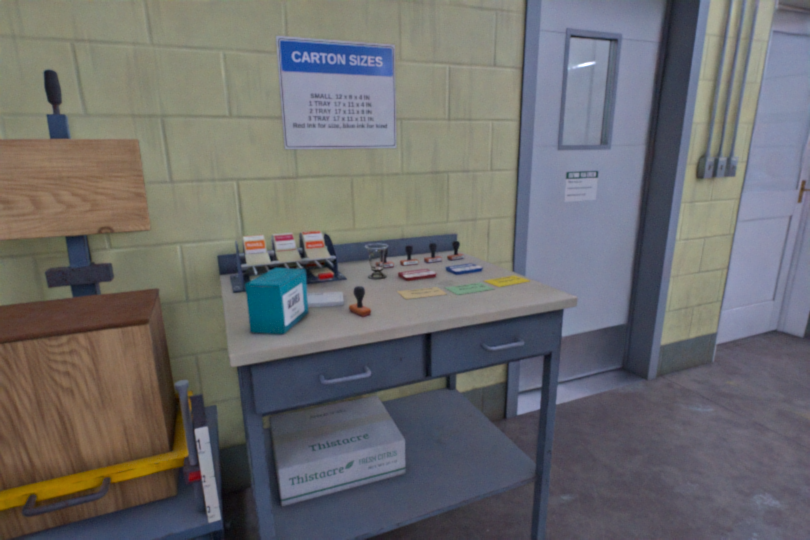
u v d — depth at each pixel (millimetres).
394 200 1801
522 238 2068
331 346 1047
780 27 2621
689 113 2278
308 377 1063
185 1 1390
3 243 1360
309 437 1497
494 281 1462
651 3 2245
